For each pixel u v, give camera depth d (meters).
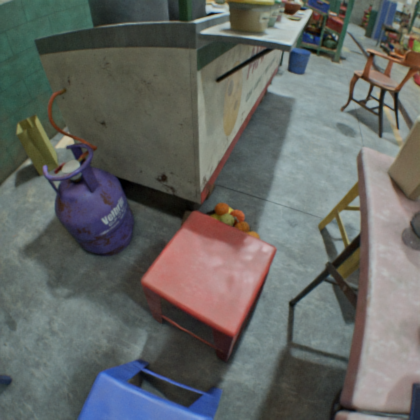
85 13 1.527
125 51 0.574
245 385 0.744
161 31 0.496
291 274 1.034
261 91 1.554
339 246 1.117
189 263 0.600
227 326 0.498
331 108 2.087
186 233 0.658
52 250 1.111
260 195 1.341
